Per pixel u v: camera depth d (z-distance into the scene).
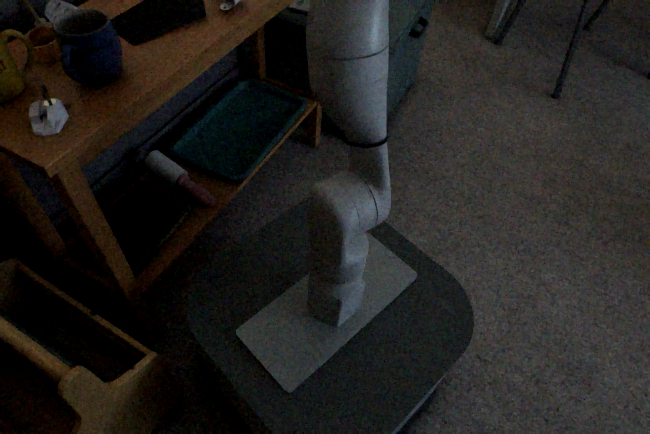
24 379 1.005
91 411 0.726
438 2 2.306
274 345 0.813
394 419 0.753
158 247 1.042
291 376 0.780
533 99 1.829
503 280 1.286
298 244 0.965
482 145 1.641
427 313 0.878
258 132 1.322
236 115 1.365
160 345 1.121
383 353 0.823
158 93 0.742
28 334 0.805
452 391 1.085
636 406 1.083
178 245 1.068
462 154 1.606
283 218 1.007
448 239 1.368
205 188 1.183
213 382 1.009
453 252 1.339
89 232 0.763
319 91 0.515
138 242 1.029
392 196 1.466
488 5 2.312
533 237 1.388
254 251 0.948
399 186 1.495
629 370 1.138
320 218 0.624
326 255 0.676
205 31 0.836
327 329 0.837
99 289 1.209
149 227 1.057
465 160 1.587
